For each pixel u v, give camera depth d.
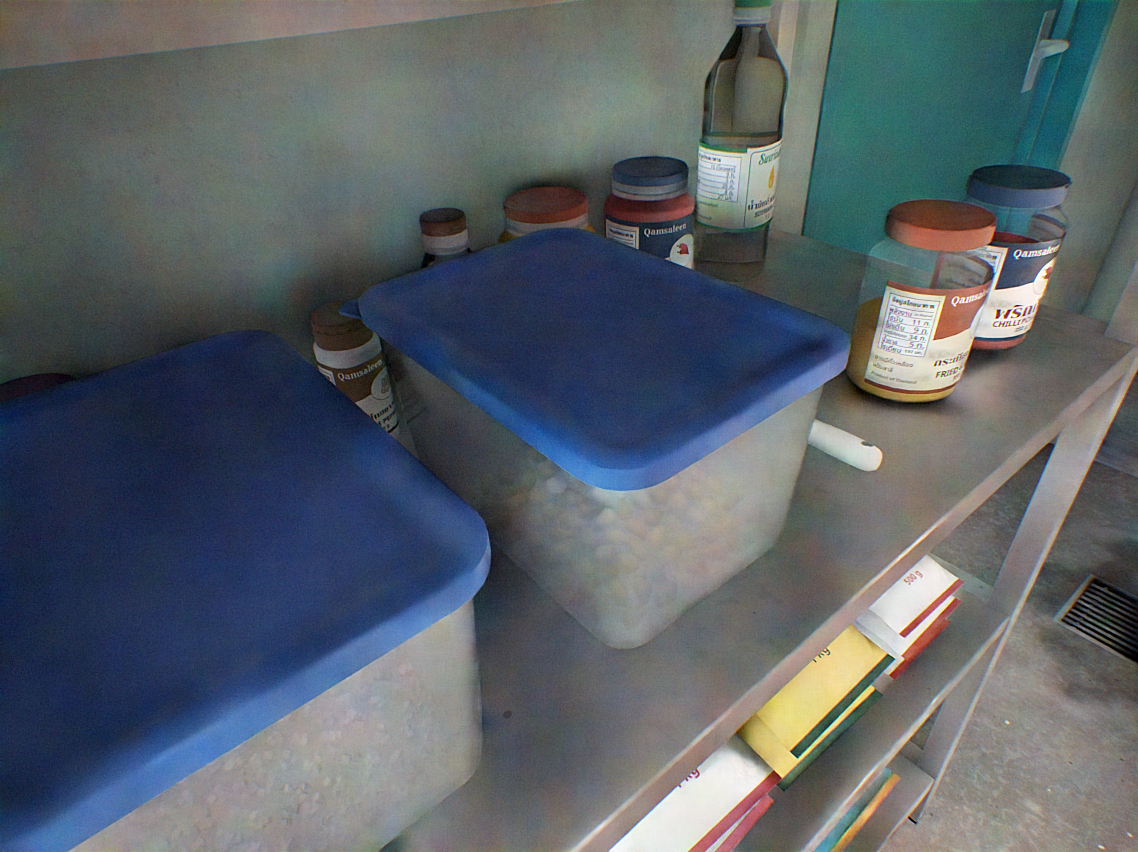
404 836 0.342
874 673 0.762
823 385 0.648
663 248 0.719
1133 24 1.585
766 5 0.695
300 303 0.636
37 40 0.456
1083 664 1.442
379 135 0.618
